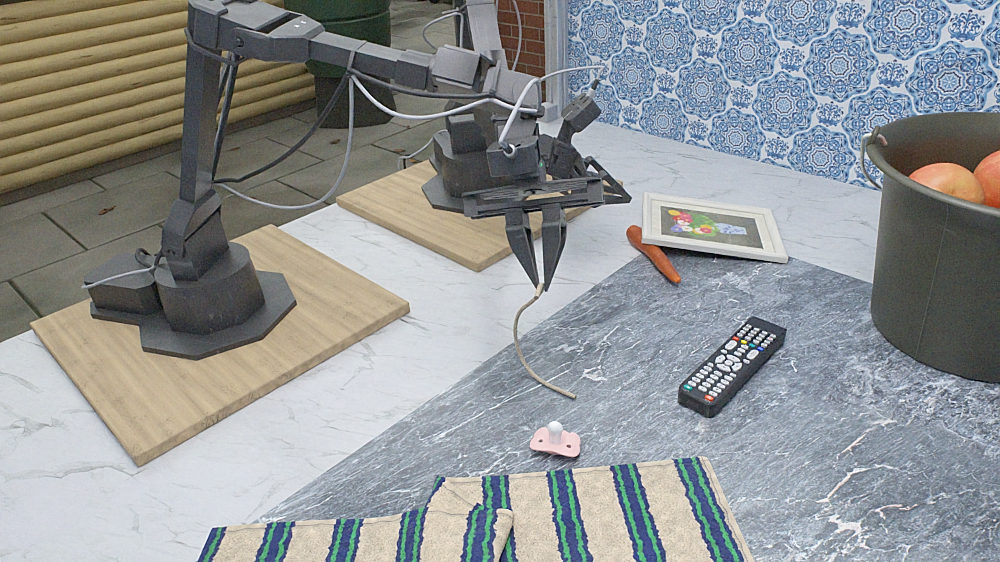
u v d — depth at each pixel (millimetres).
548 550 626
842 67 1187
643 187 1294
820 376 814
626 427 759
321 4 3604
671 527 640
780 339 851
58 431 802
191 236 871
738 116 1361
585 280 1026
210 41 706
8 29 3081
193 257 876
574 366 852
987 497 656
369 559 627
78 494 719
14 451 778
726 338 885
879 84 1157
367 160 3576
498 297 998
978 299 732
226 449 764
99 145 3518
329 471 725
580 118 952
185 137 803
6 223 3151
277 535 654
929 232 739
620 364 851
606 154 1441
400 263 1096
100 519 690
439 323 950
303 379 861
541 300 986
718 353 827
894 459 701
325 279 1031
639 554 617
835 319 908
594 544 629
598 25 1502
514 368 855
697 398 763
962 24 1041
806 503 661
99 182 3501
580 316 943
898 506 652
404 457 737
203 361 874
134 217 3124
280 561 630
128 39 3464
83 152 3481
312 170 3498
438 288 1027
